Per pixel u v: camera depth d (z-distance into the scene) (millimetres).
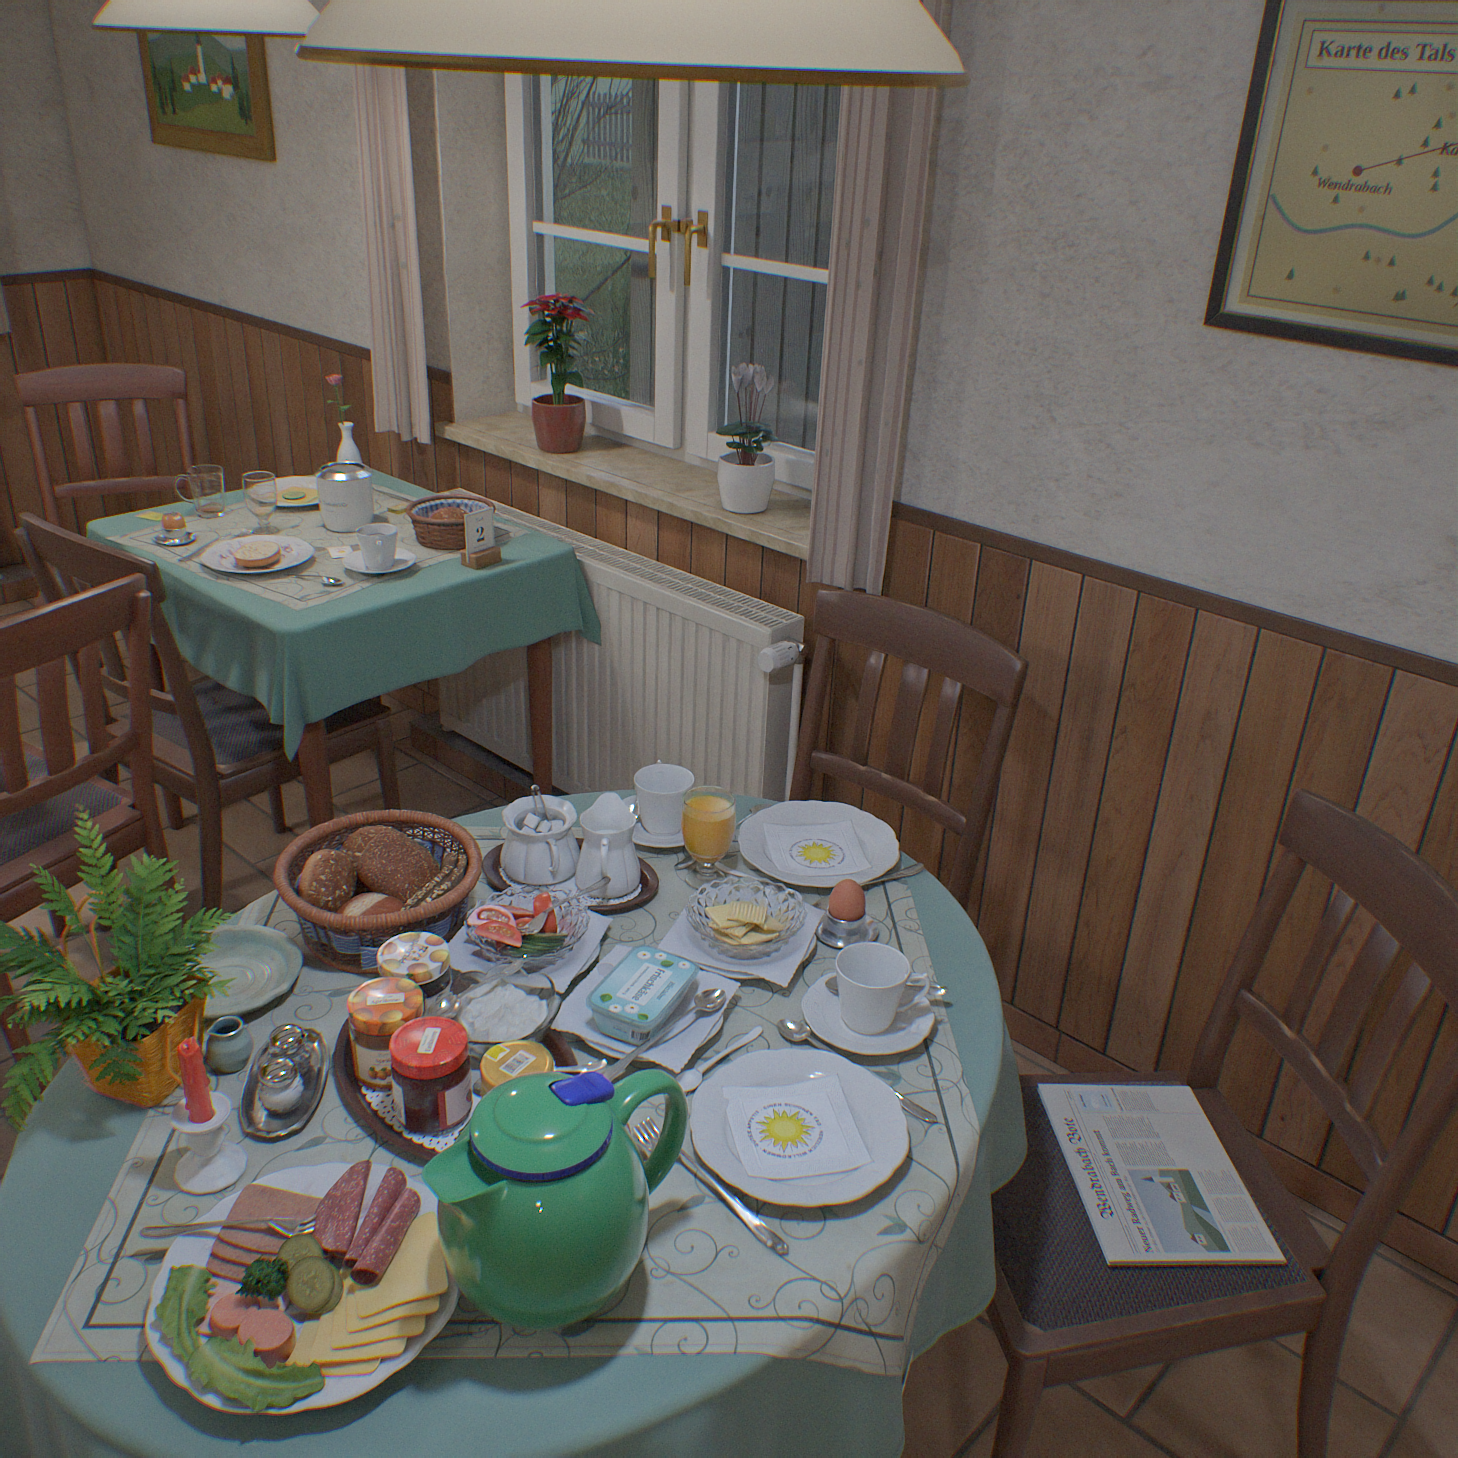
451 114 2936
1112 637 2167
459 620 2609
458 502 2850
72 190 4179
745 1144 1278
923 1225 1217
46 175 4111
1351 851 1586
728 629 2583
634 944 1568
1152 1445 1839
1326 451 1855
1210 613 2040
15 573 4354
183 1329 1057
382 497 3040
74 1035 1228
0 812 2068
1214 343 1914
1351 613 1900
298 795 3310
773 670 2471
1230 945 2194
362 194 3017
